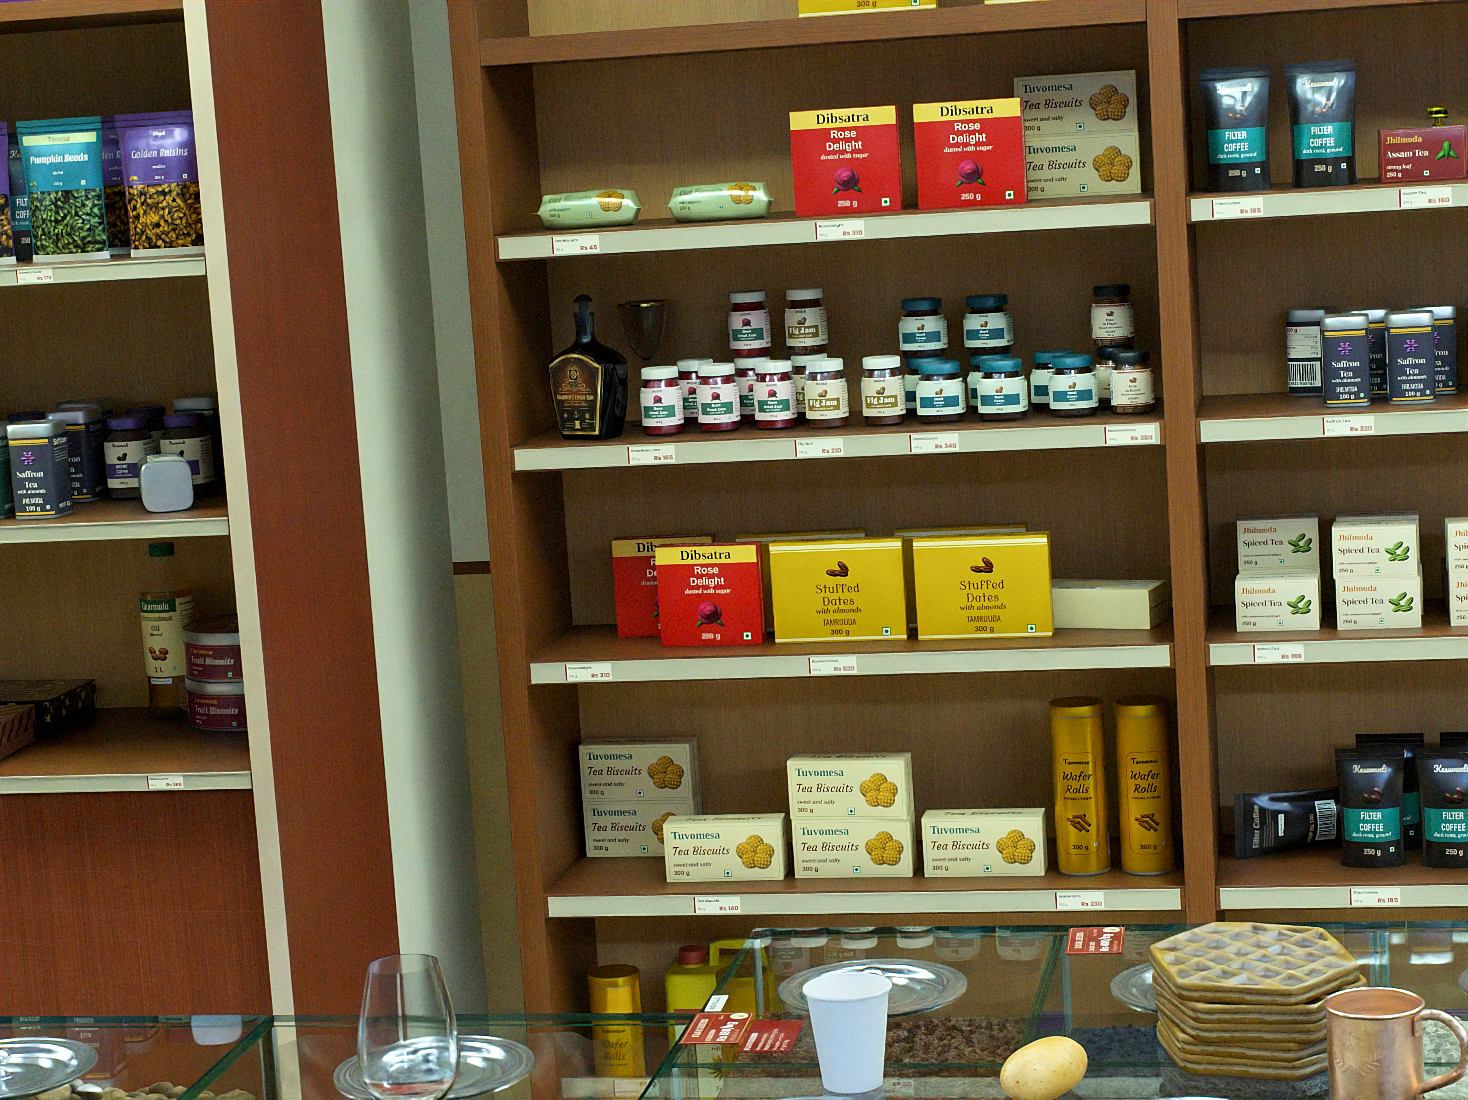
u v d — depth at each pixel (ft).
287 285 14.484
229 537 15.601
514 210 15.981
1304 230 15.814
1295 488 16.028
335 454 15.089
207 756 14.477
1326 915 16.349
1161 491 16.162
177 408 15.142
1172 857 15.697
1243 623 15.392
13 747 14.864
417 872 16.167
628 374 16.606
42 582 15.833
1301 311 15.605
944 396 15.487
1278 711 16.227
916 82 16.070
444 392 16.861
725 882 16.065
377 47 15.988
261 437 14.062
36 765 14.526
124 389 15.584
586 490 16.751
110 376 15.587
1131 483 16.185
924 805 16.670
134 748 14.776
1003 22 14.914
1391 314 15.012
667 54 15.539
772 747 16.780
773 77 16.207
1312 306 15.791
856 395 16.389
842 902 15.755
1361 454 15.937
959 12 14.946
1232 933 9.325
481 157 15.501
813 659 15.583
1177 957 9.163
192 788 14.144
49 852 14.481
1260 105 15.067
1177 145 14.843
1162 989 9.110
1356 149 15.702
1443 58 15.552
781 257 16.349
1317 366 15.619
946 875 15.883
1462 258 15.688
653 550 16.300
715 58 16.249
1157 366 16.064
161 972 14.468
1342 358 15.057
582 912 16.030
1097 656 15.307
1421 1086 8.466
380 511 15.762
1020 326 16.167
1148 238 15.970
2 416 15.731
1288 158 15.773
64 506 14.338
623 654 15.884
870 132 15.415
